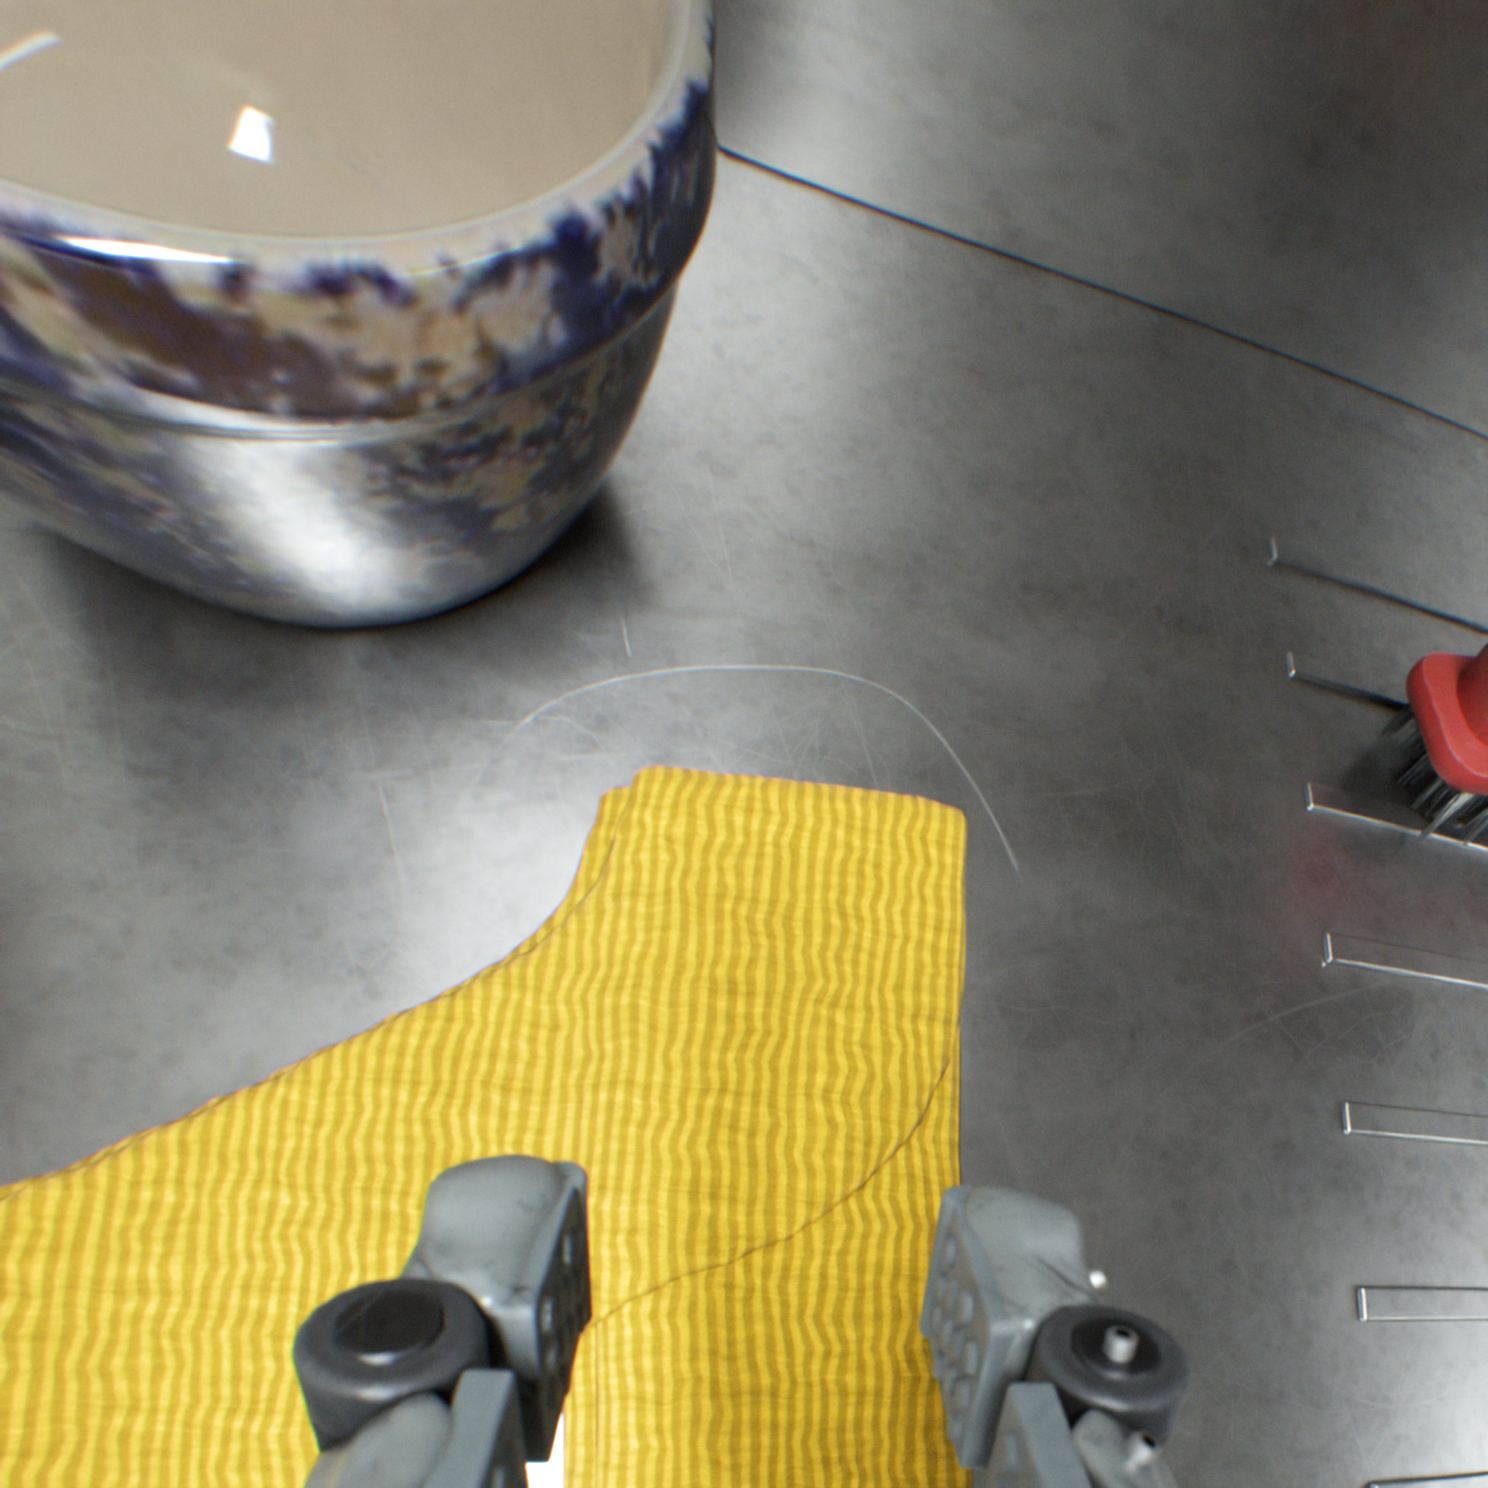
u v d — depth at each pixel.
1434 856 0.329
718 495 0.268
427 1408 0.060
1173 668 0.309
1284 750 0.317
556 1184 0.083
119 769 0.203
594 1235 0.209
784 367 0.286
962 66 0.278
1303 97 0.287
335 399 0.146
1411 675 0.298
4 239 0.121
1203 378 0.347
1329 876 0.311
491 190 0.231
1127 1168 0.267
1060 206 0.313
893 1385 0.230
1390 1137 0.296
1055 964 0.273
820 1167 0.227
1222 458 0.340
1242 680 0.317
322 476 0.161
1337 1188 0.288
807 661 0.267
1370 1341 0.282
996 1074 0.261
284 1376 0.187
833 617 0.272
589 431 0.193
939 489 0.295
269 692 0.217
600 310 0.163
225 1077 0.199
